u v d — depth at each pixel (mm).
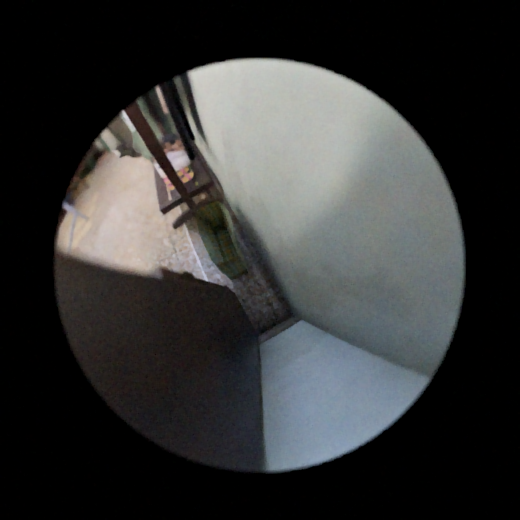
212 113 232
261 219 399
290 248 312
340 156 85
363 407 87
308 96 61
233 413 107
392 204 68
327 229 162
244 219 641
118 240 786
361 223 107
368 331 160
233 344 269
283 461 59
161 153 348
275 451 78
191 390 87
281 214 262
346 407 104
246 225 674
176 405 62
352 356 195
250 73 70
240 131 195
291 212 223
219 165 506
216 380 132
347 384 142
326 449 57
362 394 107
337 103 50
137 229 804
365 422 66
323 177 119
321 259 212
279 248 387
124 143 242
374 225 94
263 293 721
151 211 837
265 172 220
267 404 186
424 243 55
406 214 61
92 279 53
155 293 125
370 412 74
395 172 53
